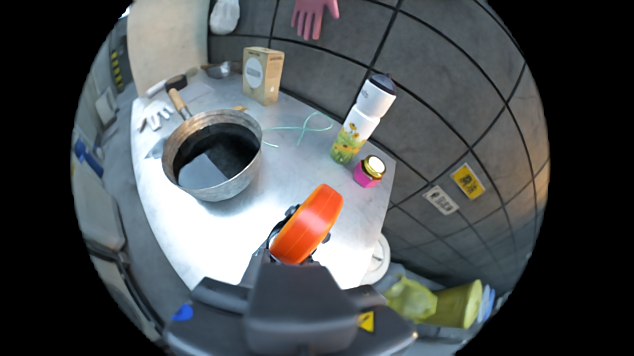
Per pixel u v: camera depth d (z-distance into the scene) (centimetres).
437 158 32.8
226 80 48.2
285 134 34.6
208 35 49.6
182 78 35.8
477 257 31.1
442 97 23.2
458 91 19.1
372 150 40.1
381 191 30.9
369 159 28.3
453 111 22.9
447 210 37.7
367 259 20.2
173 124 26.9
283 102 44.4
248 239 18.3
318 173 29.6
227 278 13.5
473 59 10.9
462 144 25.0
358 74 33.7
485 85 11.9
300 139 34.1
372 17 20.4
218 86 43.7
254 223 20.1
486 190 22.5
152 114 24.2
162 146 22.1
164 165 13.9
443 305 35.1
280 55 30.7
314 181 28.1
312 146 34.3
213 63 64.5
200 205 18.8
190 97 35.8
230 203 20.9
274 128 34.7
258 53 28.9
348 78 36.0
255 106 39.5
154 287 26.9
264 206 22.4
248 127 26.1
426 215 46.2
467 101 18.5
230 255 15.9
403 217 55.2
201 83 43.1
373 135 42.9
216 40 49.8
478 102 16.0
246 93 42.0
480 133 19.1
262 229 19.9
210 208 19.2
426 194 41.3
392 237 68.8
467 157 25.2
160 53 29.3
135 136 19.7
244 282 5.9
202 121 22.7
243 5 30.0
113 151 57.7
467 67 13.6
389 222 62.8
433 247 52.7
